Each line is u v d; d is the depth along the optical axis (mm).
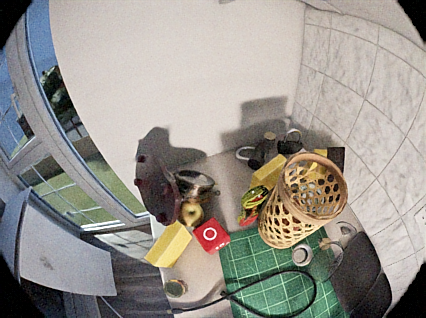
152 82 312
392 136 158
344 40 197
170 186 238
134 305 628
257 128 533
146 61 272
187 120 418
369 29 106
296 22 283
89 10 122
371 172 239
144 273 875
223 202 407
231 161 512
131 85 295
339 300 127
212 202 410
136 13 184
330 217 150
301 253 271
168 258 245
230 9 238
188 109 396
